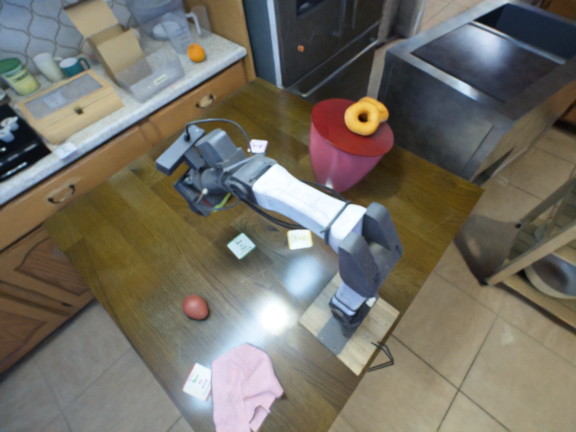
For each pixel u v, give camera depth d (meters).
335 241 0.398
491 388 1.335
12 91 1.276
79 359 1.509
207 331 0.776
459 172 1.416
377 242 0.428
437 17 3.210
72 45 1.374
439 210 0.936
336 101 0.892
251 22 1.329
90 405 1.393
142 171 1.108
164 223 0.972
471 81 1.231
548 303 1.371
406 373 1.388
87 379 1.455
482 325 1.482
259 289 0.830
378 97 1.606
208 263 0.883
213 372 0.718
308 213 0.419
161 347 0.761
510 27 1.623
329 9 1.400
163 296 0.835
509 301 1.538
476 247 1.714
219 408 0.675
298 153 1.110
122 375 1.456
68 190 1.132
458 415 1.289
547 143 2.120
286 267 0.861
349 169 0.821
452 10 3.275
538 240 1.544
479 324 1.486
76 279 1.399
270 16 1.233
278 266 0.864
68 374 1.473
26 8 1.199
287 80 1.458
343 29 1.471
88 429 1.342
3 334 1.269
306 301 0.803
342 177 0.862
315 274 0.844
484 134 1.207
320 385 0.693
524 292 1.405
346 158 0.784
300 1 1.372
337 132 0.798
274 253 0.888
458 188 0.978
